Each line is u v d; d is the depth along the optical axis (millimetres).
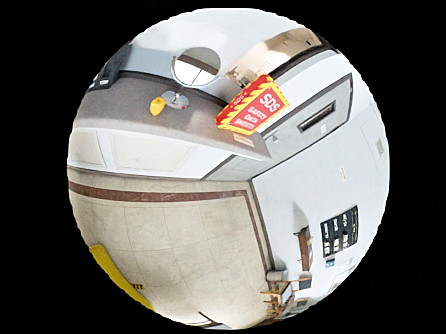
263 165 1604
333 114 722
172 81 386
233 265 1158
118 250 437
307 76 376
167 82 370
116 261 329
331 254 791
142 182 971
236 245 1367
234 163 1286
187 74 288
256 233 1720
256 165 1528
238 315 518
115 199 672
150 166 860
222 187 1713
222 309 573
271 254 1616
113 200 650
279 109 500
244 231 1582
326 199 1154
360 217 600
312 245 1134
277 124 781
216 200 1533
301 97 542
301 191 1476
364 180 663
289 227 1517
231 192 1788
